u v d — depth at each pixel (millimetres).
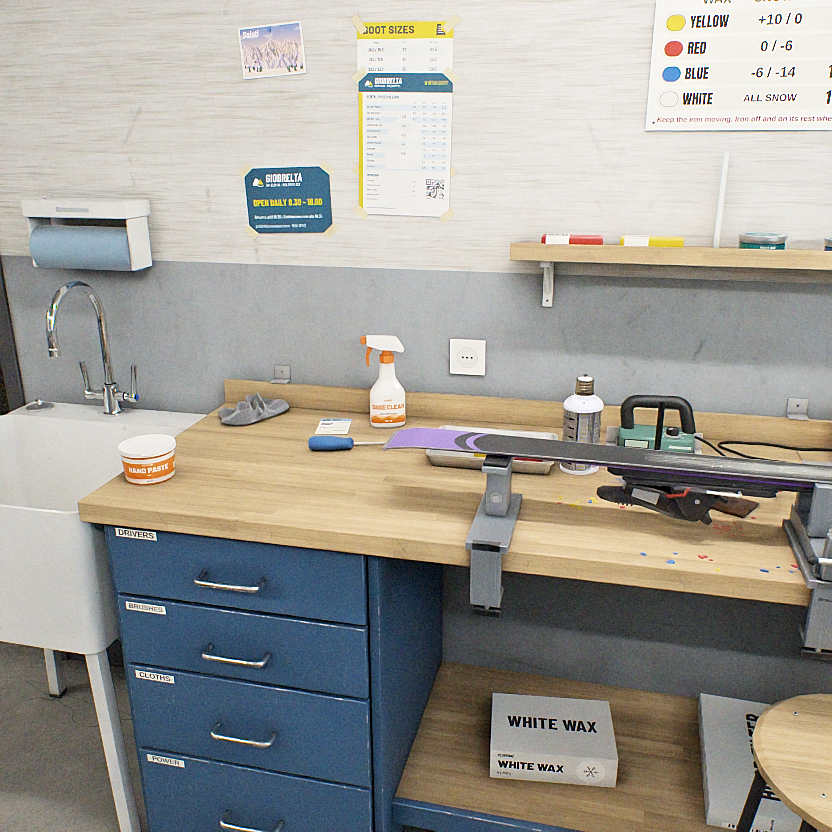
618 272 1750
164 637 1575
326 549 1395
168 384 2108
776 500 1489
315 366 1992
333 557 1423
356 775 1573
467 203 1779
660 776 1748
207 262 1970
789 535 1330
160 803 1729
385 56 1718
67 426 2062
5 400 4996
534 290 1805
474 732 1879
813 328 1693
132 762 2094
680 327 1756
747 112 1590
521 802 1681
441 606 2081
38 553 1593
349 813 1610
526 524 1400
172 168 1914
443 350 1900
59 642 1675
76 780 2036
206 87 1832
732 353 1748
